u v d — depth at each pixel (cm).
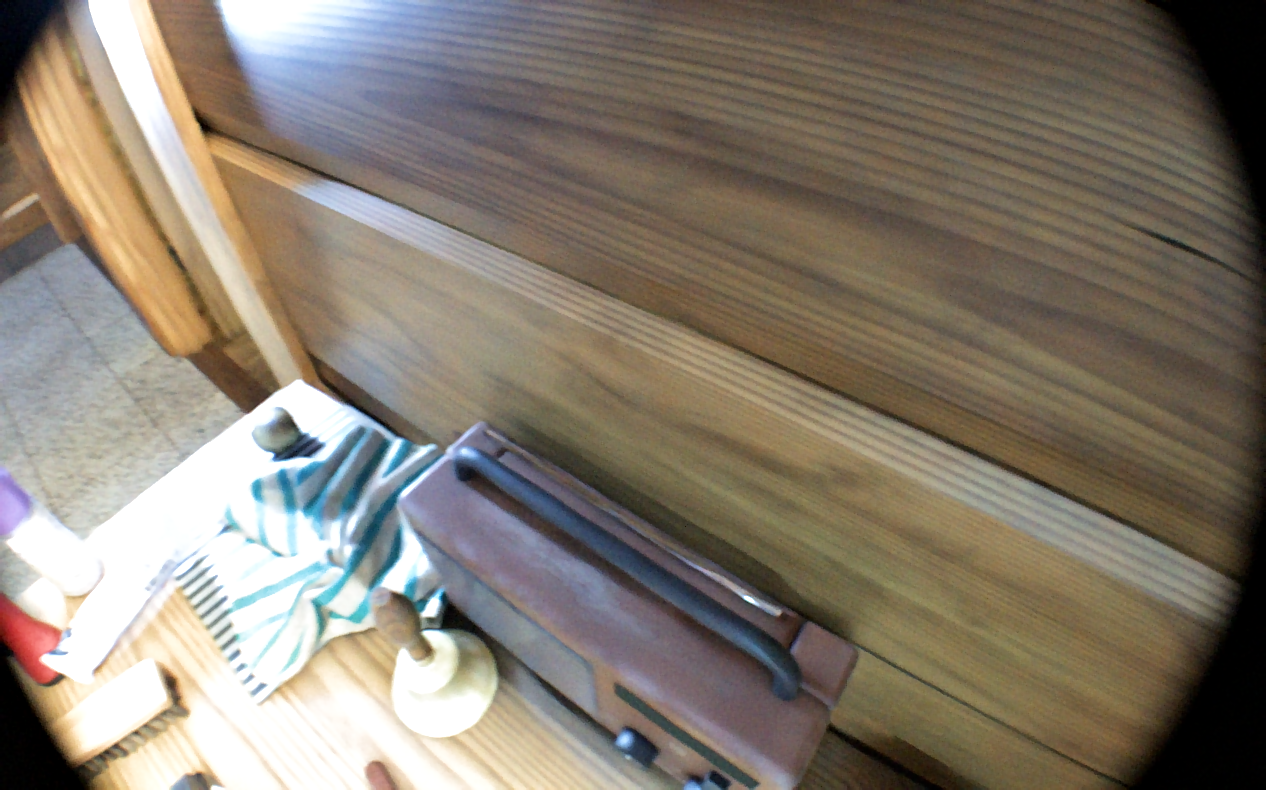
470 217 30.6
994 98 13.5
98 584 48.4
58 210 192.7
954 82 13.8
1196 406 14.3
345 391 65.1
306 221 43.1
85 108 108.5
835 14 14.7
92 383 146.4
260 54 32.9
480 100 24.4
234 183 48.1
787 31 15.6
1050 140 13.2
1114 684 21.9
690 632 29.9
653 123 20.1
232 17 32.3
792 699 27.4
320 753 39.7
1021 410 18.0
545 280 30.4
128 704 37.4
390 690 43.1
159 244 137.7
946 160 15.1
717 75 17.6
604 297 28.7
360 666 44.4
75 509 117.8
